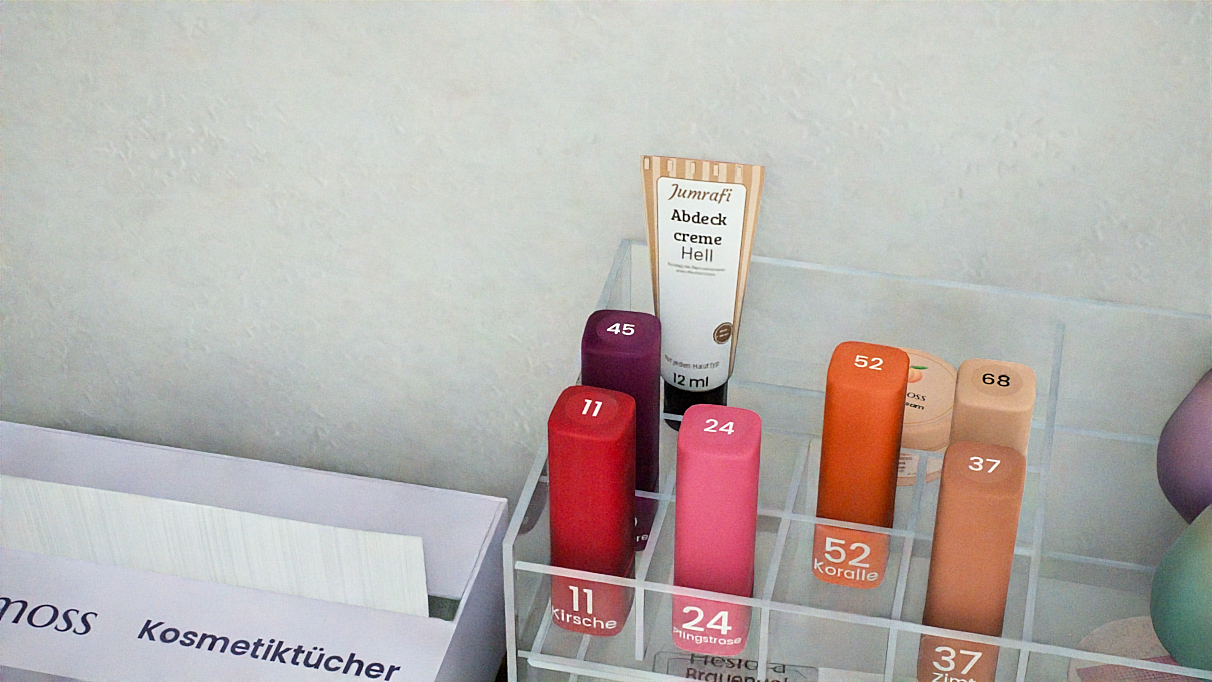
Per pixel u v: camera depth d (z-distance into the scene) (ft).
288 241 2.538
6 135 2.547
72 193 2.576
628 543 1.857
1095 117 2.180
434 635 2.350
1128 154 2.196
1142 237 2.250
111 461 2.584
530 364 2.560
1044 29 2.135
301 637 2.349
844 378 1.813
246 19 2.364
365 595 2.374
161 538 2.389
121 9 2.397
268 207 2.515
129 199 2.560
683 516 1.788
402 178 2.441
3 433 2.626
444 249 2.488
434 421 2.653
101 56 2.443
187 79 2.433
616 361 1.847
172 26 2.394
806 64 2.225
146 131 2.492
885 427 1.824
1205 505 1.948
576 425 1.766
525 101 2.338
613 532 1.818
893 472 1.866
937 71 2.193
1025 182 2.245
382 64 2.355
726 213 1.980
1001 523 1.713
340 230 2.509
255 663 2.318
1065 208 2.252
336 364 2.636
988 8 2.137
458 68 2.334
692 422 1.769
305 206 2.500
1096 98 2.167
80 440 2.615
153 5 2.383
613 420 1.771
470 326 2.547
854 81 2.223
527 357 2.554
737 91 2.265
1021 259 2.303
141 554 2.415
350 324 2.592
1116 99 2.162
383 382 2.635
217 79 2.422
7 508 2.415
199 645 2.340
